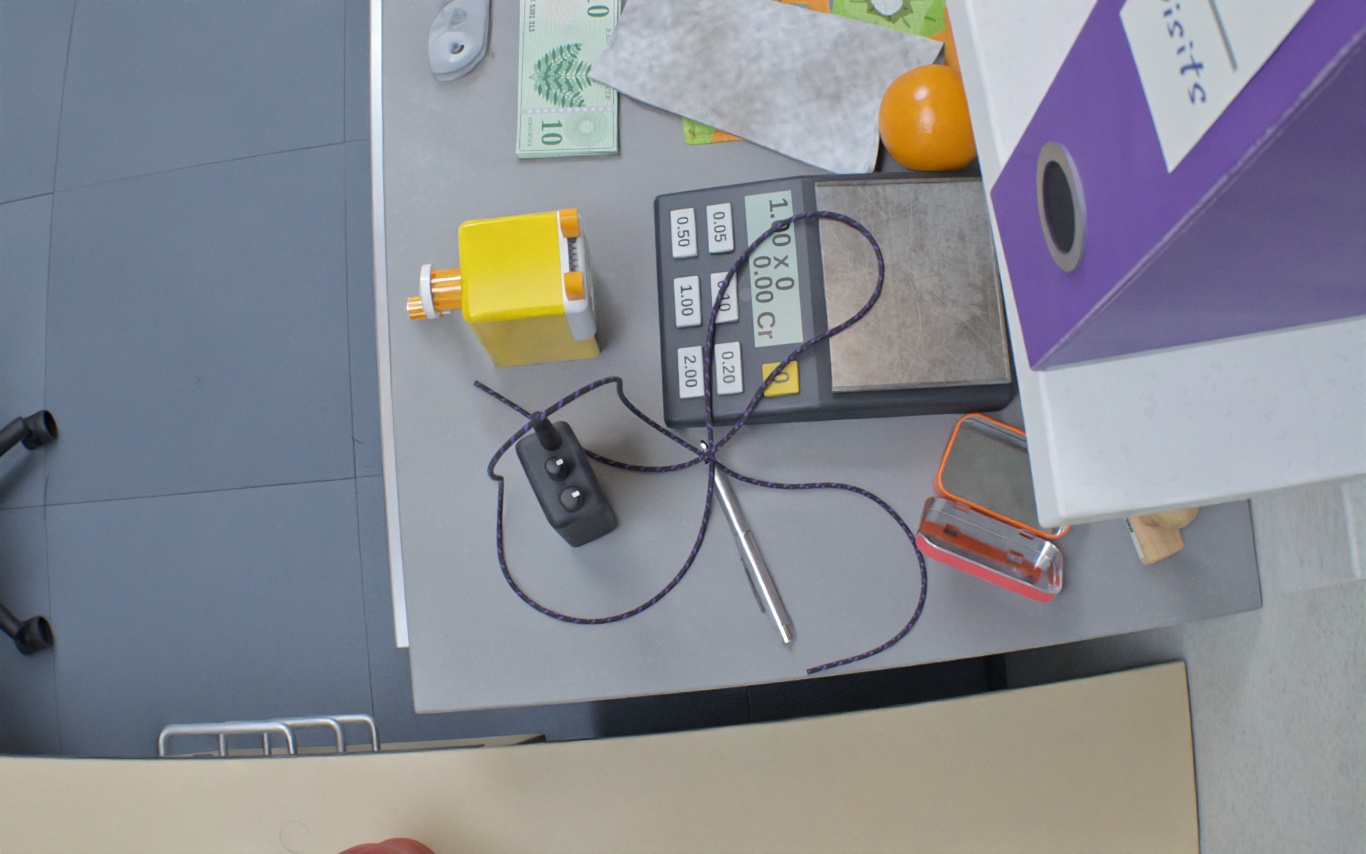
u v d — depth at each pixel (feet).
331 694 5.491
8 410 5.803
